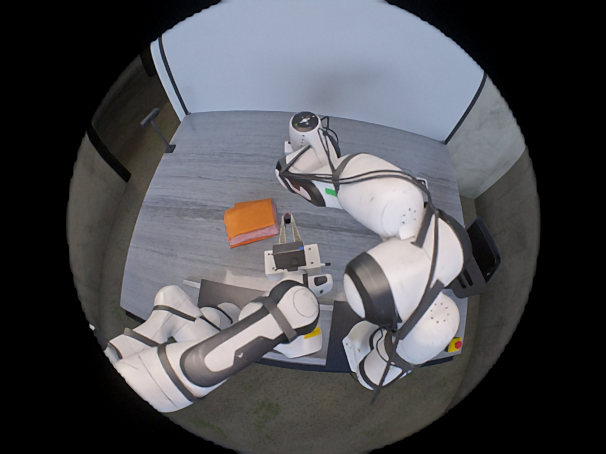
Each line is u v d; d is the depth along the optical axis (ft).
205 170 3.442
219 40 2.341
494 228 5.044
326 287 1.603
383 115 3.662
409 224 0.880
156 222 3.092
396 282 0.795
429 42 1.831
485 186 5.468
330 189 1.225
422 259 0.806
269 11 1.853
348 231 3.110
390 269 0.819
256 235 2.918
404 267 0.807
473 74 1.934
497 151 3.893
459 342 2.251
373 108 3.555
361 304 0.838
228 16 1.843
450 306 0.818
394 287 0.793
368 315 0.833
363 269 0.855
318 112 3.890
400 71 2.633
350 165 1.095
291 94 3.528
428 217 0.874
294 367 2.443
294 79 3.193
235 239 2.931
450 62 2.016
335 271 2.907
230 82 3.279
